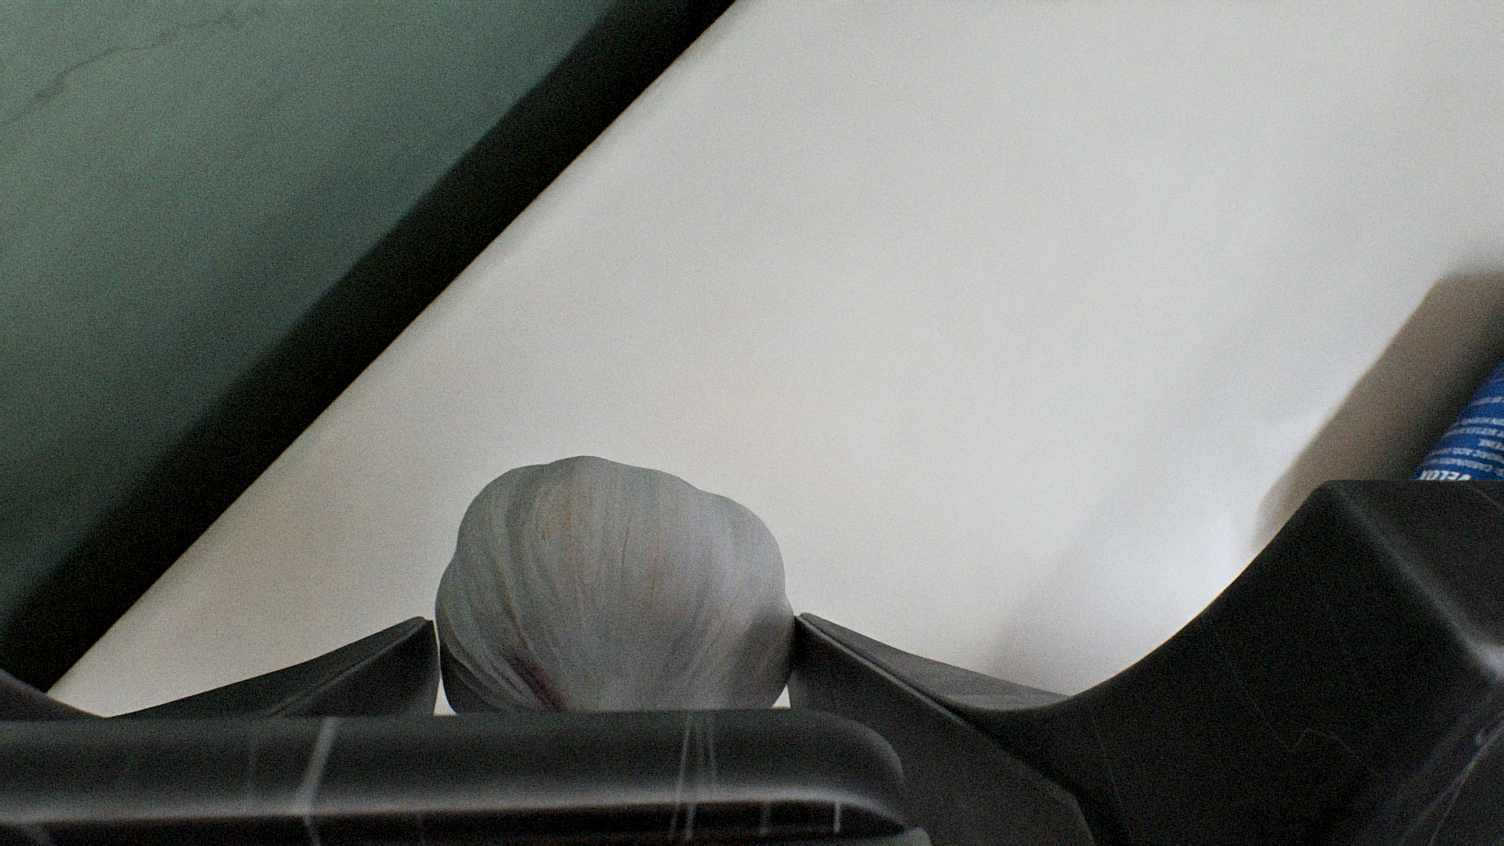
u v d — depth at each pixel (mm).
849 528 314
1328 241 321
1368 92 323
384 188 412
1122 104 320
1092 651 317
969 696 91
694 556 129
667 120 314
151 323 350
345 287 456
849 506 314
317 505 308
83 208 277
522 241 313
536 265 312
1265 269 321
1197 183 320
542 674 126
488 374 311
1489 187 324
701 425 313
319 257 413
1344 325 321
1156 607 318
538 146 509
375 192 408
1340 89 322
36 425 341
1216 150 320
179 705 85
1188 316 319
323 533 308
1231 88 321
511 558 129
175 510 498
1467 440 285
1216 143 321
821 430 314
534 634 125
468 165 460
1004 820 75
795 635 144
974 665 315
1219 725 51
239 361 428
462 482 310
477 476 310
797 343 314
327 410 314
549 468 136
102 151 266
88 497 413
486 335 311
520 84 437
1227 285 320
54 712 53
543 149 517
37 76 230
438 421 310
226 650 306
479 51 386
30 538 400
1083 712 65
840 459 314
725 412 313
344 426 309
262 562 307
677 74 316
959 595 315
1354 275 322
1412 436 322
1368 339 322
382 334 540
